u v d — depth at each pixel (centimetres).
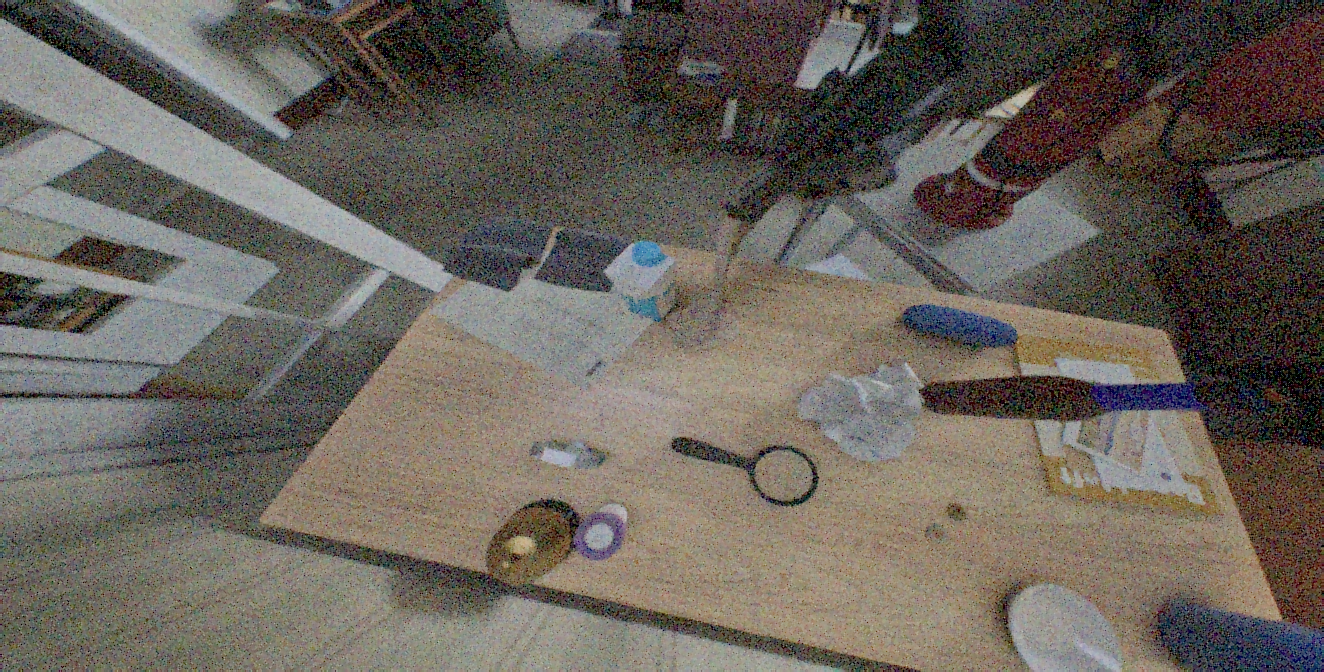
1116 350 41.5
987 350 41.2
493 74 189.7
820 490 33.2
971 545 31.6
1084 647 27.6
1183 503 33.7
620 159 161.0
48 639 18.3
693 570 29.8
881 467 34.4
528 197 147.0
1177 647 27.7
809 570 30.2
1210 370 117.6
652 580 29.4
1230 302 114.9
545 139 165.5
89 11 106.3
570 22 221.2
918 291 44.9
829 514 32.3
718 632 29.3
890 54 14.2
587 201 147.4
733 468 33.8
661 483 32.9
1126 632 29.1
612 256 44.9
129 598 21.7
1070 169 171.7
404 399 35.6
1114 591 30.4
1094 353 41.2
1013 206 58.1
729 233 24.2
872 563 30.6
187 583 23.7
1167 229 154.4
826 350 40.3
